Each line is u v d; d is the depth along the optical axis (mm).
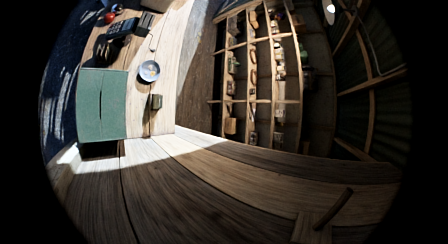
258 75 1658
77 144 130
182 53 1466
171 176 214
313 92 1191
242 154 381
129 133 408
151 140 448
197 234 85
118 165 189
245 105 1878
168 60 541
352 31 351
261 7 1351
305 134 1284
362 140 481
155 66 480
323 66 1048
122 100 224
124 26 217
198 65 1752
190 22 1437
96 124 160
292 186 183
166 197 145
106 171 144
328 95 1055
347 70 727
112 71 183
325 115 1098
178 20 518
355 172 146
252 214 125
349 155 663
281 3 1126
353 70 593
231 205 148
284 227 89
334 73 935
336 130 997
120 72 205
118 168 178
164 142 446
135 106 429
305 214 93
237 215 125
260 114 1714
